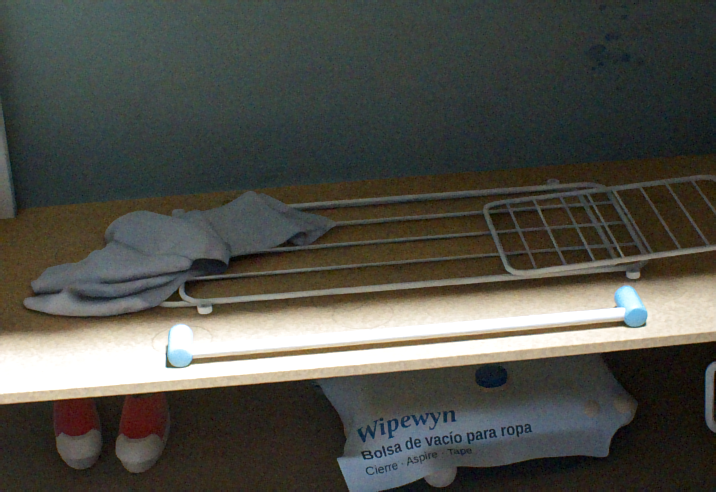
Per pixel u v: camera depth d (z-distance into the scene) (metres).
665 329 1.835
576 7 2.232
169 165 2.275
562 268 1.949
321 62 2.229
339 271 2.018
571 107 2.302
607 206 2.172
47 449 2.195
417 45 2.233
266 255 2.072
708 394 2.044
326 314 1.910
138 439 2.135
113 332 1.889
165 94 2.225
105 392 1.776
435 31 2.227
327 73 2.238
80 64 2.191
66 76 2.196
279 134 2.272
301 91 2.246
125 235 2.062
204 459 2.159
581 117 2.310
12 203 2.216
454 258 2.014
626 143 2.337
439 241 2.089
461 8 2.215
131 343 1.861
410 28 2.221
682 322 1.849
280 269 2.031
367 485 2.045
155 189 2.289
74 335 1.886
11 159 2.243
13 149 2.237
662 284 1.944
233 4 2.177
